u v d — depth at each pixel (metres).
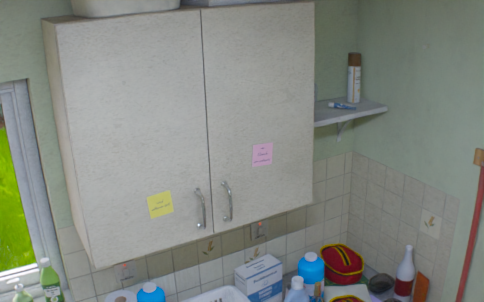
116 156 1.295
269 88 1.478
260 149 1.528
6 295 1.695
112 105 1.247
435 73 1.684
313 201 2.169
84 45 1.164
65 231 1.619
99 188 1.296
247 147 1.502
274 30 1.426
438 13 1.611
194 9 1.302
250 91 1.447
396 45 1.827
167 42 1.272
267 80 1.466
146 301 1.730
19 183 1.623
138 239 1.405
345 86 2.063
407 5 1.730
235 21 1.353
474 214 1.574
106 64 1.207
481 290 1.658
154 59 1.268
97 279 1.736
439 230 1.808
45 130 1.487
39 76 1.428
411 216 1.936
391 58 1.867
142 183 1.358
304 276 1.906
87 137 1.238
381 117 1.989
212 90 1.383
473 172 1.614
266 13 1.395
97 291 1.751
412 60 1.771
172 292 1.927
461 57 1.565
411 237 1.957
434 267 1.863
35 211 1.667
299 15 1.454
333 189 2.212
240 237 2.018
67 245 1.637
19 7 1.336
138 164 1.335
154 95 1.299
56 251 1.750
